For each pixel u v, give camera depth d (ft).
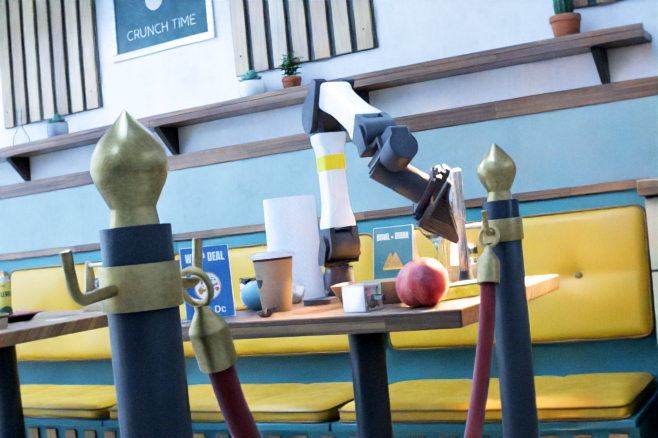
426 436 7.816
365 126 6.023
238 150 10.492
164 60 10.980
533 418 4.377
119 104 11.329
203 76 10.716
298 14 10.007
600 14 8.548
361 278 9.374
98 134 10.963
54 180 11.865
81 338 11.195
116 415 9.364
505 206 4.379
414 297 5.537
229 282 6.467
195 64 10.766
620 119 8.497
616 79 8.501
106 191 2.149
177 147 10.876
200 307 2.377
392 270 7.299
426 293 5.478
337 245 6.725
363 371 6.545
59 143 11.274
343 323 5.593
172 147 10.804
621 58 8.471
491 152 4.426
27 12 11.958
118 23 11.284
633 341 8.252
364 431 6.555
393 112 9.597
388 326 5.453
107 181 2.132
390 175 5.960
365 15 9.629
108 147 2.133
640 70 8.391
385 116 6.161
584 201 8.562
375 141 5.966
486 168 4.399
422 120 9.426
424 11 9.396
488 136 9.120
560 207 8.670
